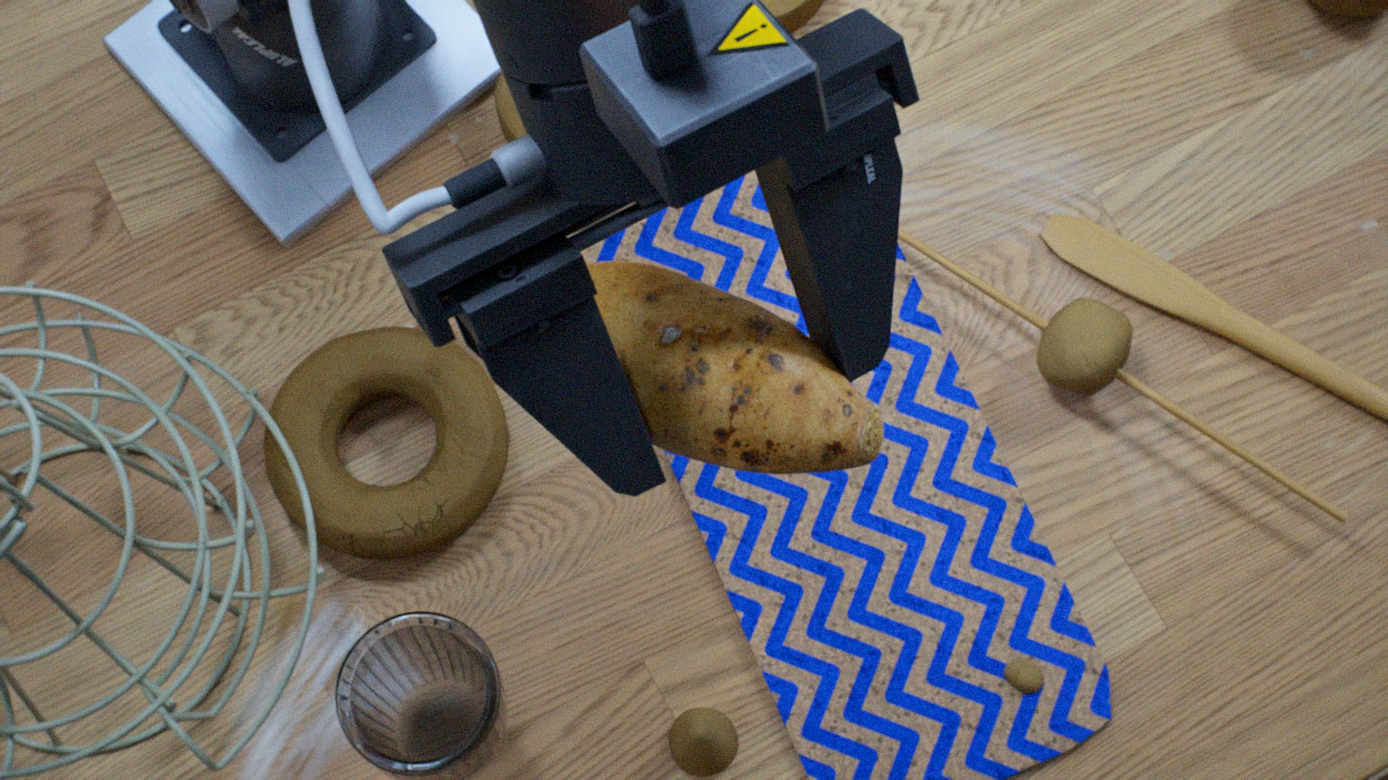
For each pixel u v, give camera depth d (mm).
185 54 1020
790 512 949
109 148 1021
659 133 516
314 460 942
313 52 604
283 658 942
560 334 628
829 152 629
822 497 951
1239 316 967
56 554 960
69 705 939
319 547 957
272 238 1004
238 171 1004
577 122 591
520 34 578
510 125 994
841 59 630
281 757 928
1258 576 938
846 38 638
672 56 524
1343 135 1001
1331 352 969
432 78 1016
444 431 946
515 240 608
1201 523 946
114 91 1030
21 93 1031
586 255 990
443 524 934
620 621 942
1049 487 954
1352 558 939
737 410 660
